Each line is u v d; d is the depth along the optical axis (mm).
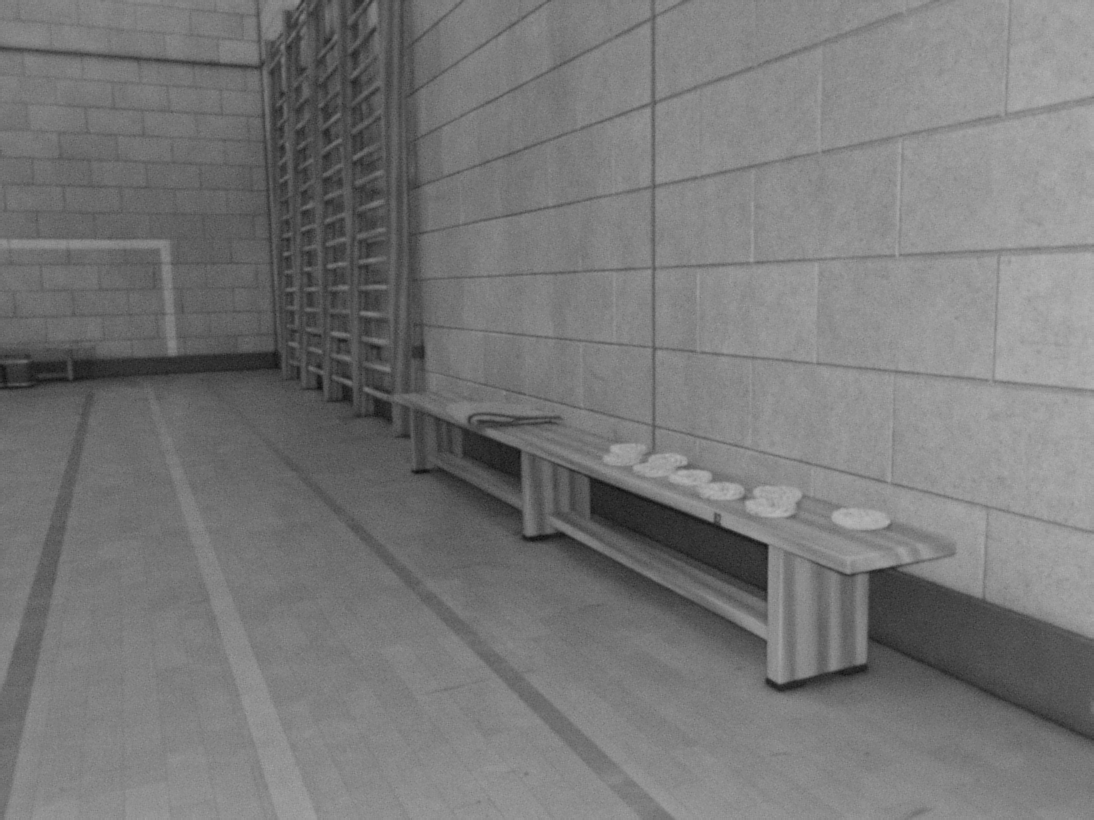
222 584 2332
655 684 1704
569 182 3032
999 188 1572
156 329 8436
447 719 1581
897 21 1747
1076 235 1453
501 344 3671
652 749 1466
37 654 1898
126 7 8051
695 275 2414
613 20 2702
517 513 3014
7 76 7740
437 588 2273
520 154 3375
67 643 1958
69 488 3528
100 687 1735
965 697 1628
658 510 2626
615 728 1538
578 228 2997
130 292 8312
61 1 7843
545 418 2945
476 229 3833
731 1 2197
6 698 1693
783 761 1422
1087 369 1452
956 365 1679
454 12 3890
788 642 1658
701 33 2315
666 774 1390
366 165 5387
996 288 1597
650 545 2615
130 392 6962
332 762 1443
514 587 2270
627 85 2657
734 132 2221
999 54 1555
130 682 1755
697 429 2455
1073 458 1485
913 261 1753
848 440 1944
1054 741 1468
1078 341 1462
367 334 5346
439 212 4249
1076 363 1468
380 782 1382
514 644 1908
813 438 2043
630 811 1294
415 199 4566
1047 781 1352
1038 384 1532
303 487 3474
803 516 1714
